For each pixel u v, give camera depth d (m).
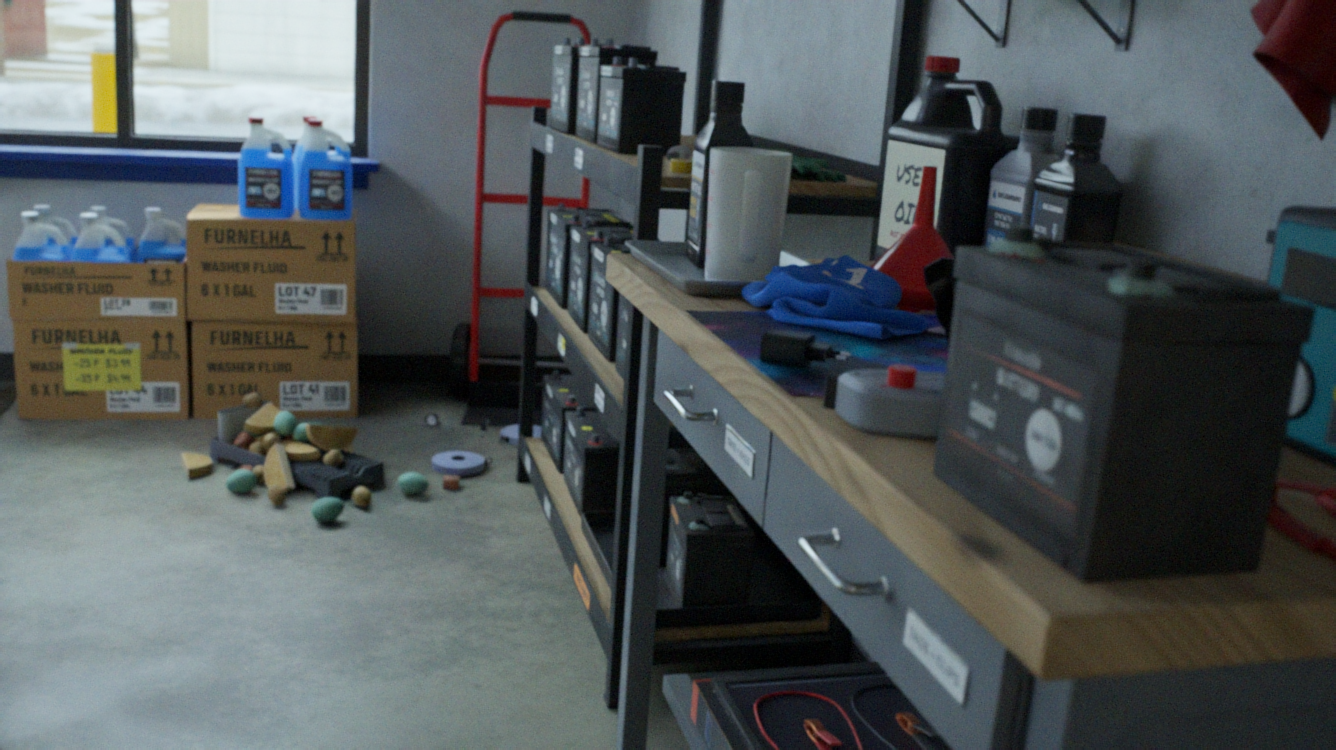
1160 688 0.755
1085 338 0.707
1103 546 0.706
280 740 2.037
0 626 2.338
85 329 3.544
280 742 2.031
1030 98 1.723
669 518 2.487
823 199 2.074
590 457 2.724
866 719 1.704
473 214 4.158
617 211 4.278
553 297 3.056
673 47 3.594
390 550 2.841
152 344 3.601
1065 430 0.726
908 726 1.671
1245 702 0.776
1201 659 0.698
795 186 2.090
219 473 3.251
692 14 3.399
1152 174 1.460
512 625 2.514
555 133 2.780
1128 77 1.504
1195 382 0.694
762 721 1.681
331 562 2.751
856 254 2.314
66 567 2.619
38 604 2.441
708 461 1.408
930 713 0.874
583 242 2.706
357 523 2.985
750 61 2.915
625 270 1.669
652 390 1.772
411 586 2.660
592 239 2.687
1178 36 1.410
